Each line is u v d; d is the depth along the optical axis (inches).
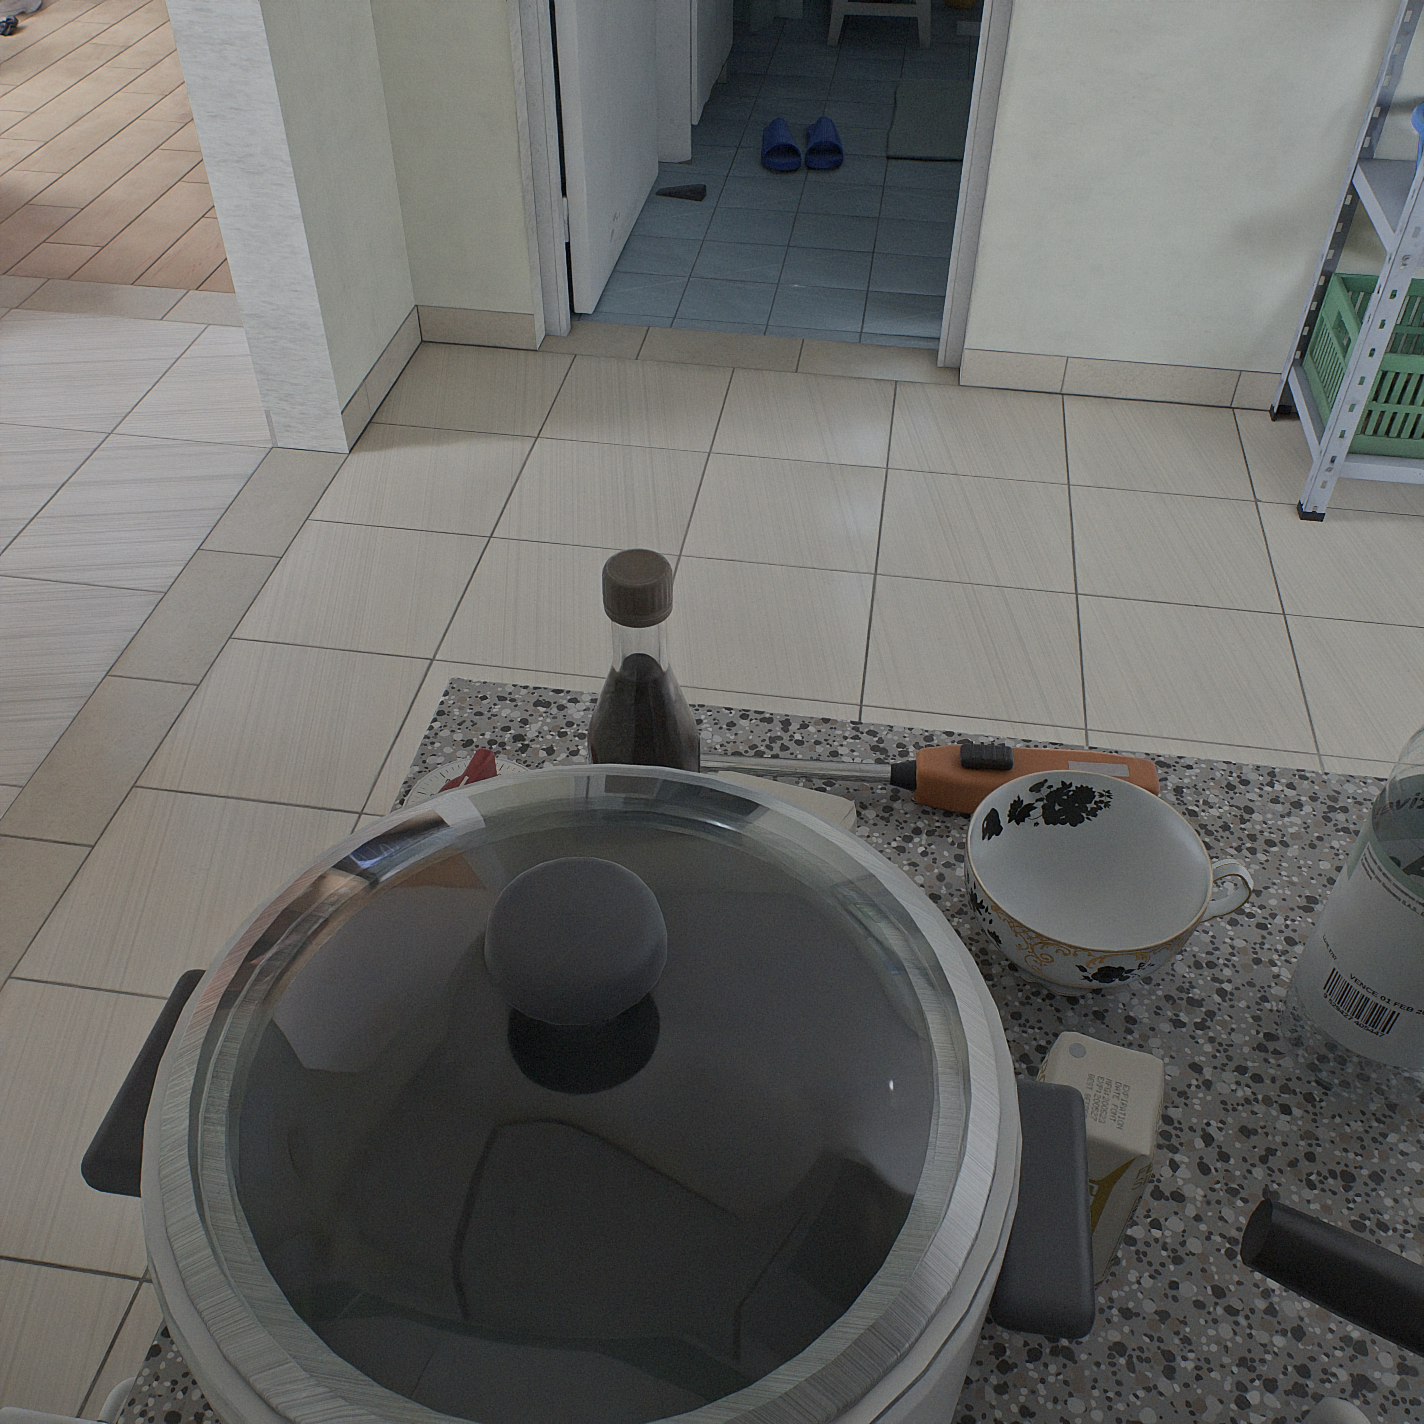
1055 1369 18.57
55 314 117.17
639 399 107.54
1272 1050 22.33
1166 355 105.53
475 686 28.74
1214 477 100.03
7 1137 60.09
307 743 78.57
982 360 107.89
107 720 79.84
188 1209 12.52
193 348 112.96
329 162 93.08
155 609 87.52
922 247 128.72
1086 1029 22.60
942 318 118.14
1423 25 88.08
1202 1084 21.85
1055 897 24.02
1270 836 25.81
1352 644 86.03
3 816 74.23
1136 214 98.77
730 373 110.75
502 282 109.76
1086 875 24.15
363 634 85.87
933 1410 12.77
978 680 83.17
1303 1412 18.19
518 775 16.82
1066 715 80.91
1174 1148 21.02
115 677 82.65
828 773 26.15
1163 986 23.25
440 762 27.06
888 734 27.78
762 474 99.77
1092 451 102.50
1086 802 23.95
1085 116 94.84
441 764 27.02
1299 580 90.91
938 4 186.09
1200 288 101.66
